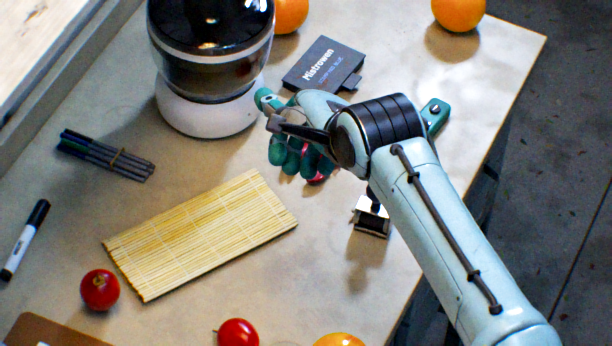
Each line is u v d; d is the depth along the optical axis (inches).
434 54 92.18
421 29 93.53
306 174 71.73
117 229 82.31
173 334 78.08
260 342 78.04
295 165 71.75
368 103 62.14
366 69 91.06
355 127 61.35
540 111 138.74
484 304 55.63
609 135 137.26
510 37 93.50
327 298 80.06
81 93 88.67
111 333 77.90
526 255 127.86
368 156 61.16
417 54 92.10
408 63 91.57
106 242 81.15
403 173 59.77
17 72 63.31
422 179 59.49
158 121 87.54
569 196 132.32
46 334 77.47
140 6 93.63
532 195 132.19
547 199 131.97
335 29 93.14
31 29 65.00
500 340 54.75
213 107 84.89
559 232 129.65
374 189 61.57
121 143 86.32
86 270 80.42
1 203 83.05
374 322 79.21
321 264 81.49
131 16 93.03
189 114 85.16
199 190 84.38
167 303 79.33
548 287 125.78
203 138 86.87
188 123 85.55
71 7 65.99
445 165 86.46
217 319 78.84
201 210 83.02
